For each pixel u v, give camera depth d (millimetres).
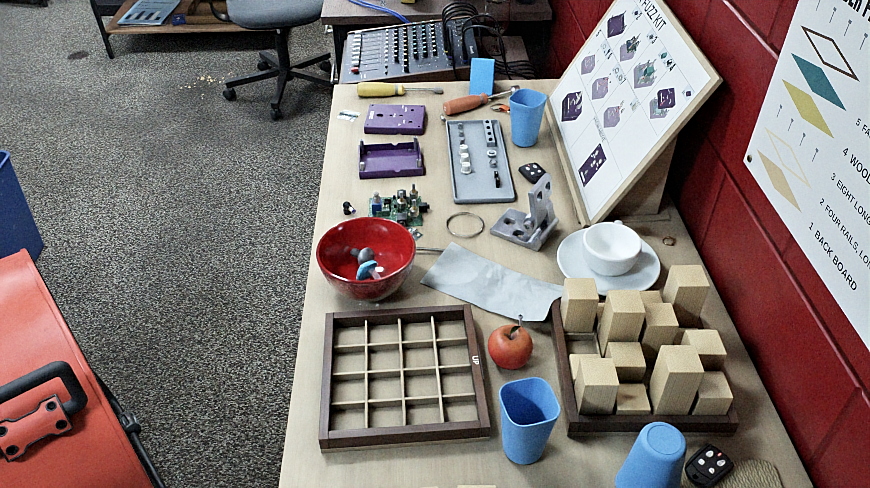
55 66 3497
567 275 1069
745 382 941
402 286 1082
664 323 903
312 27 3842
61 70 3464
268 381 2007
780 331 906
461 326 1007
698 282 925
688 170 1192
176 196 2676
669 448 748
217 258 2407
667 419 860
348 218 1210
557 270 1109
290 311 2216
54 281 2322
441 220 1205
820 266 808
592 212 1183
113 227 2536
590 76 1356
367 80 1832
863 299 732
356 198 1253
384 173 1292
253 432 1878
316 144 2950
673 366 818
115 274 2347
